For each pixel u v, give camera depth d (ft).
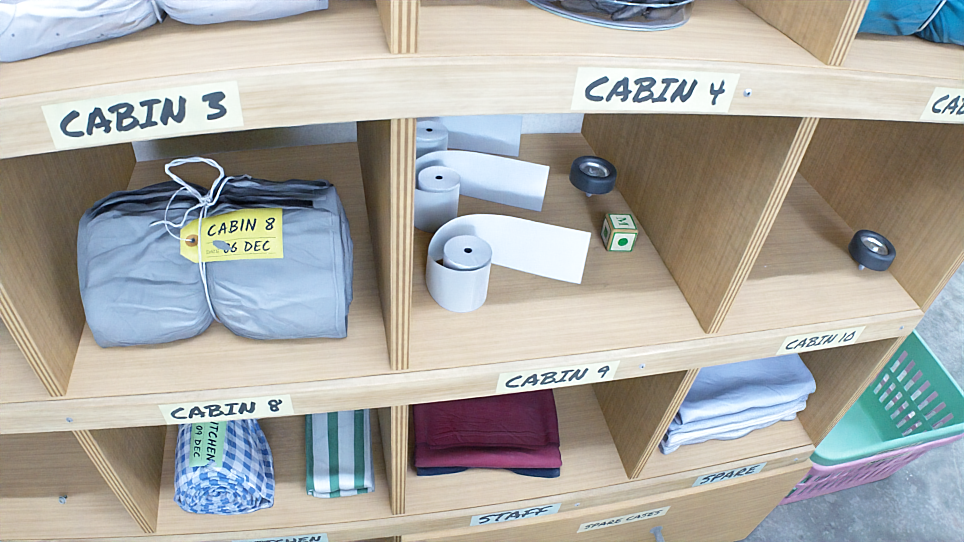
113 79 1.194
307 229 1.859
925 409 4.045
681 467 2.888
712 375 2.879
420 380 1.969
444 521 2.725
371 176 2.135
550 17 1.469
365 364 2.001
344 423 2.927
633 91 1.346
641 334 2.117
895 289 2.325
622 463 2.903
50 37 1.250
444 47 1.300
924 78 1.422
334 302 1.908
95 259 1.802
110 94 1.171
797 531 4.013
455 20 1.423
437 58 1.260
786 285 2.319
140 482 2.479
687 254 2.205
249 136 2.842
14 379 1.894
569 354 2.054
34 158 1.739
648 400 2.605
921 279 2.234
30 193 1.707
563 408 3.140
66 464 2.793
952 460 4.382
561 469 2.887
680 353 2.091
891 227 2.373
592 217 2.579
